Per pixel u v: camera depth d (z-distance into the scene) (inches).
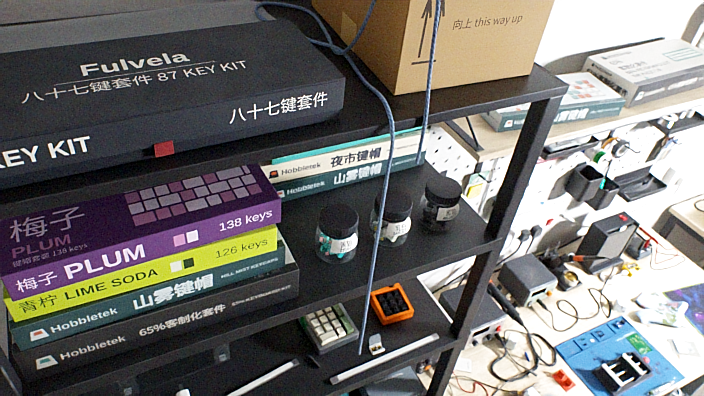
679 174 81.44
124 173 20.69
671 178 81.39
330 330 42.78
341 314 43.72
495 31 26.86
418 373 61.24
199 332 29.25
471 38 26.51
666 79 50.99
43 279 22.97
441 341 44.21
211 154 22.06
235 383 39.83
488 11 25.87
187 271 26.84
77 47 23.29
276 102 22.49
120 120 19.72
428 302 47.16
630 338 67.38
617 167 71.82
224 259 27.46
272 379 40.33
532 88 28.84
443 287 67.43
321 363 41.71
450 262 35.78
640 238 82.04
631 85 49.75
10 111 19.31
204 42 24.70
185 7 31.75
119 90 21.00
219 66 23.13
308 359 41.88
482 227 37.64
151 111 20.10
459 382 60.84
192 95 21.19
